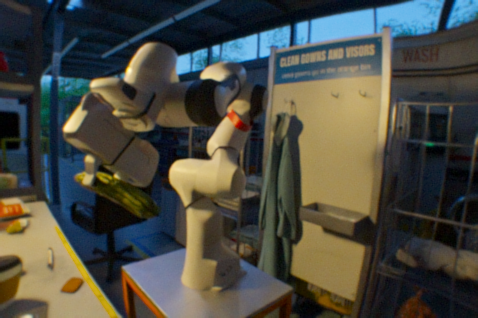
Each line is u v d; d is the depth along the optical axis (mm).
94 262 2320
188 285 811
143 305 1909
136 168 497
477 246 1186
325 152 1488
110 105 440
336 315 1872
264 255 1618
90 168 416
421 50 2973
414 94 3095
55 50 3777
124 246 2870
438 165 2940
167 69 523
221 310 710
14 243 843
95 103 400
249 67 4953
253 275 898
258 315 728
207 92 524
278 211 1640
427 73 2954
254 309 721
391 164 1103
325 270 1523
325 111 1475
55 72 3834
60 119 9255
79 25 5048
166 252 2794
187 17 5148
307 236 1599
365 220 1311
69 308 560
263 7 4515
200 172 777
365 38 1287
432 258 1036
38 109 1302
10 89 1205
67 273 708
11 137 4176
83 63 9094
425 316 1393
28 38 1622
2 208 1038
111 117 429
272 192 1587
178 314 682
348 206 1410
